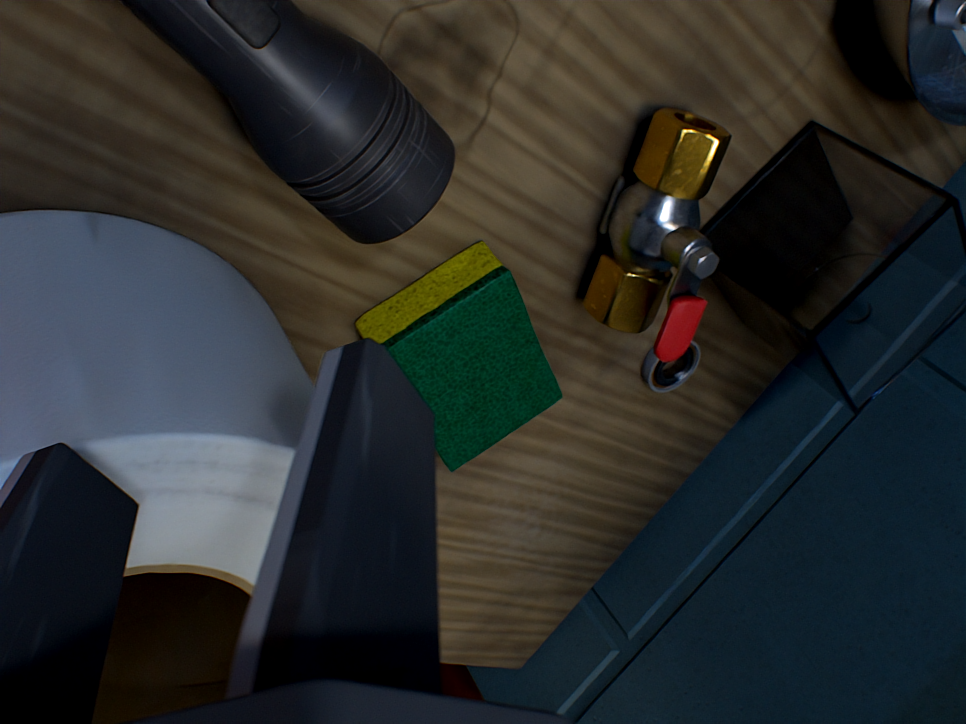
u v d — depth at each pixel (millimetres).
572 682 519
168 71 239
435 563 119
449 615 465
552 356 385
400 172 241
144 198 256
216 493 193
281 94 220
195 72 243
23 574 125
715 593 479
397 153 238
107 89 234
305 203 283
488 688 558
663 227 325
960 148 446
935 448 428
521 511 442
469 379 333
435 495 127
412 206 248
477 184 312
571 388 404
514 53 288
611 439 444
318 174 234
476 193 314
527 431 407
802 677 435
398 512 113
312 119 224
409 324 308
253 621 91
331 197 242
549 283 358
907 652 408
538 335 373
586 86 310
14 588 123
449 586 449
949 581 406
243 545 206
